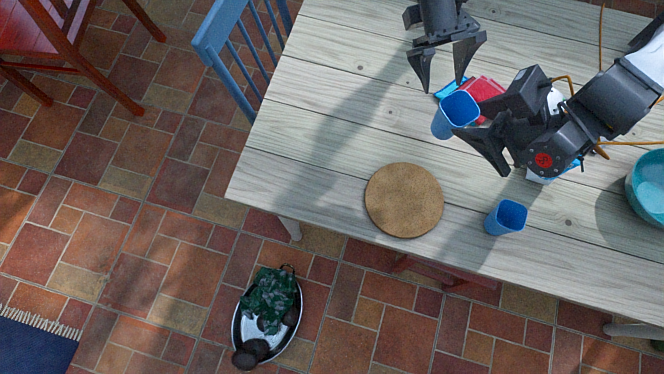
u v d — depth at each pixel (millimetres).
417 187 957
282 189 964
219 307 1598
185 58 1977
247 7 2084
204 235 1692
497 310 1607
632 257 920
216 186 1763
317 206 951
